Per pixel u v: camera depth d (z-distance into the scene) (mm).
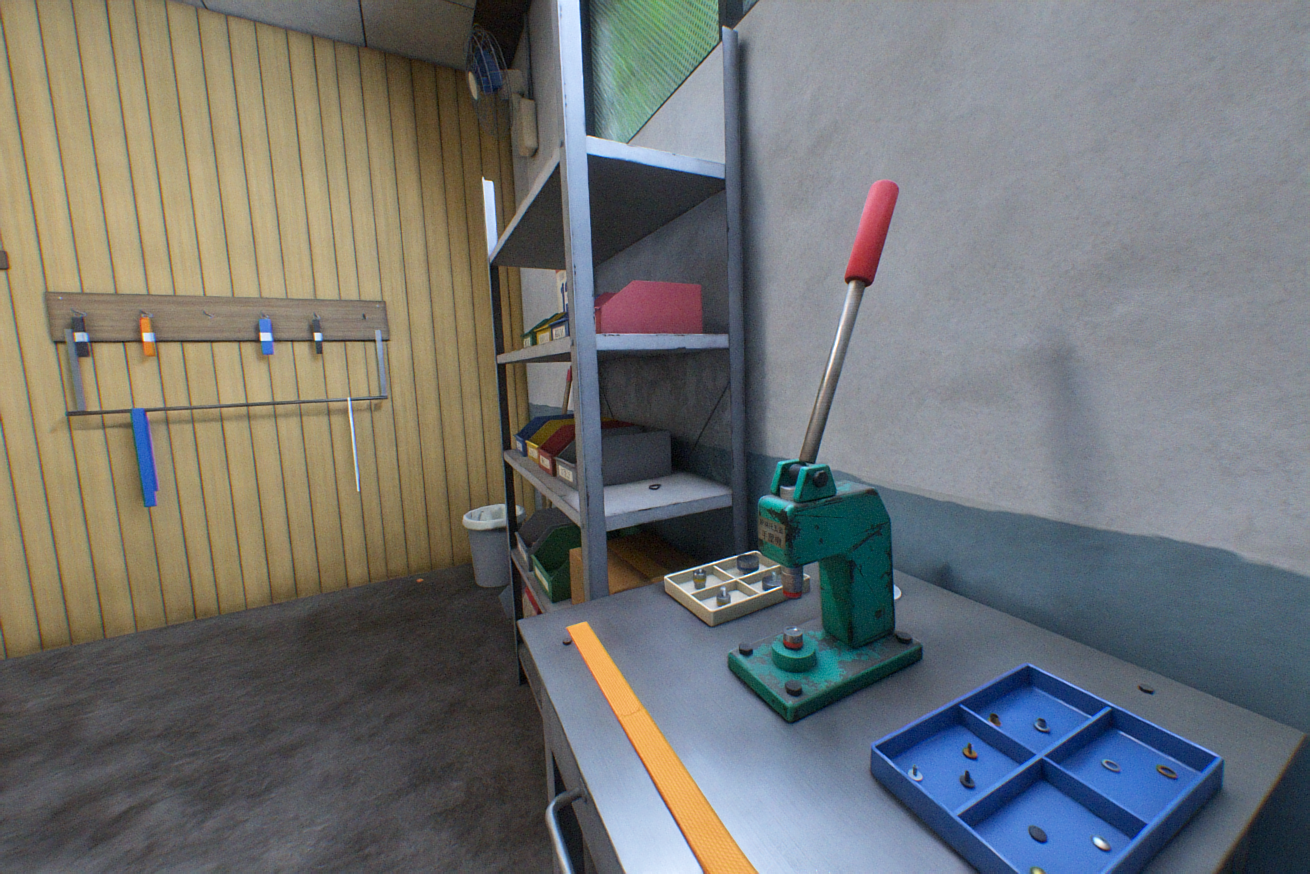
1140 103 432
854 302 442
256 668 1832
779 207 851
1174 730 371
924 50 600
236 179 2181
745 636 522
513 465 1442
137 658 1929
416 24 2228
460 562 2759
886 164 659
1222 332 399
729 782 340
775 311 882
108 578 2083
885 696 421
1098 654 468
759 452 957
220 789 1290
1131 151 440
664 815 316
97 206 1984
